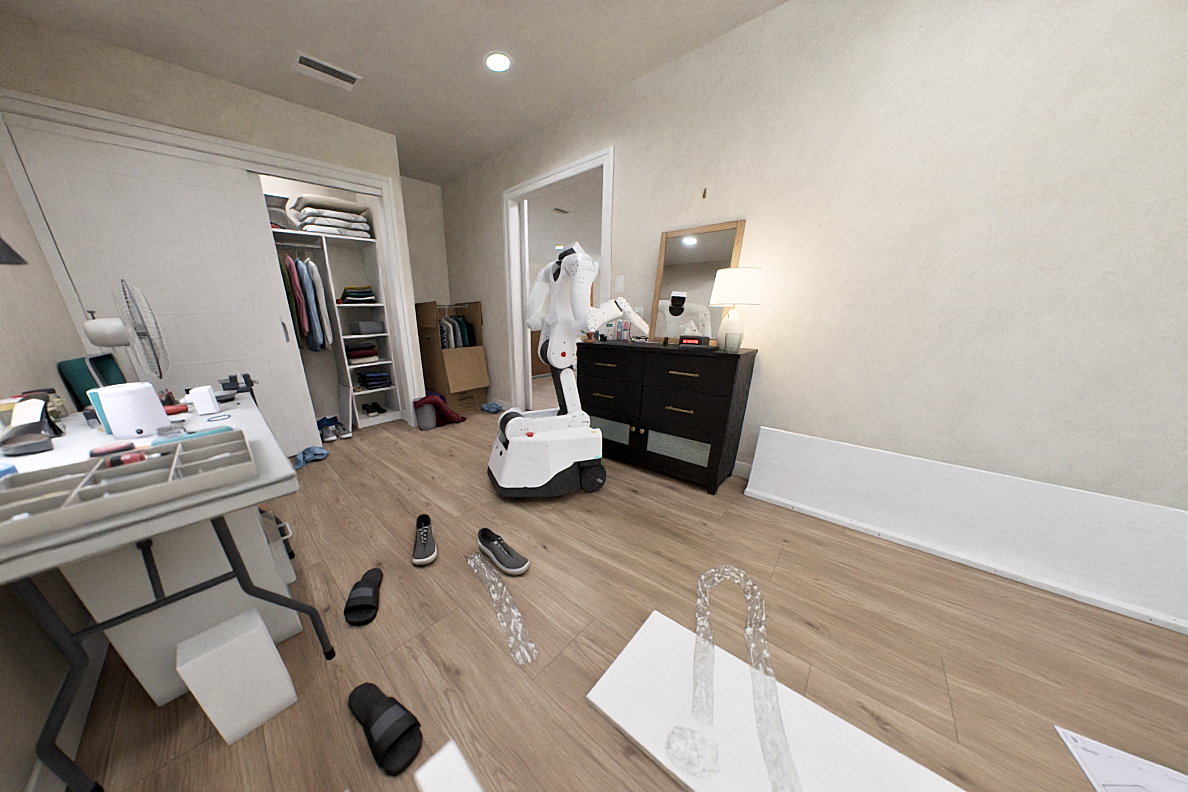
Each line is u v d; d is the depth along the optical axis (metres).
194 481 0.502
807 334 1.676
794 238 1.605
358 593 1.160
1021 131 1.056
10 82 1.309
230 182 1.911
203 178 1.825
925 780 0.654
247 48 1.566
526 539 1.563
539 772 0.725
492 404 3.674
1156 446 1.020
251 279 2.101
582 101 2.119
